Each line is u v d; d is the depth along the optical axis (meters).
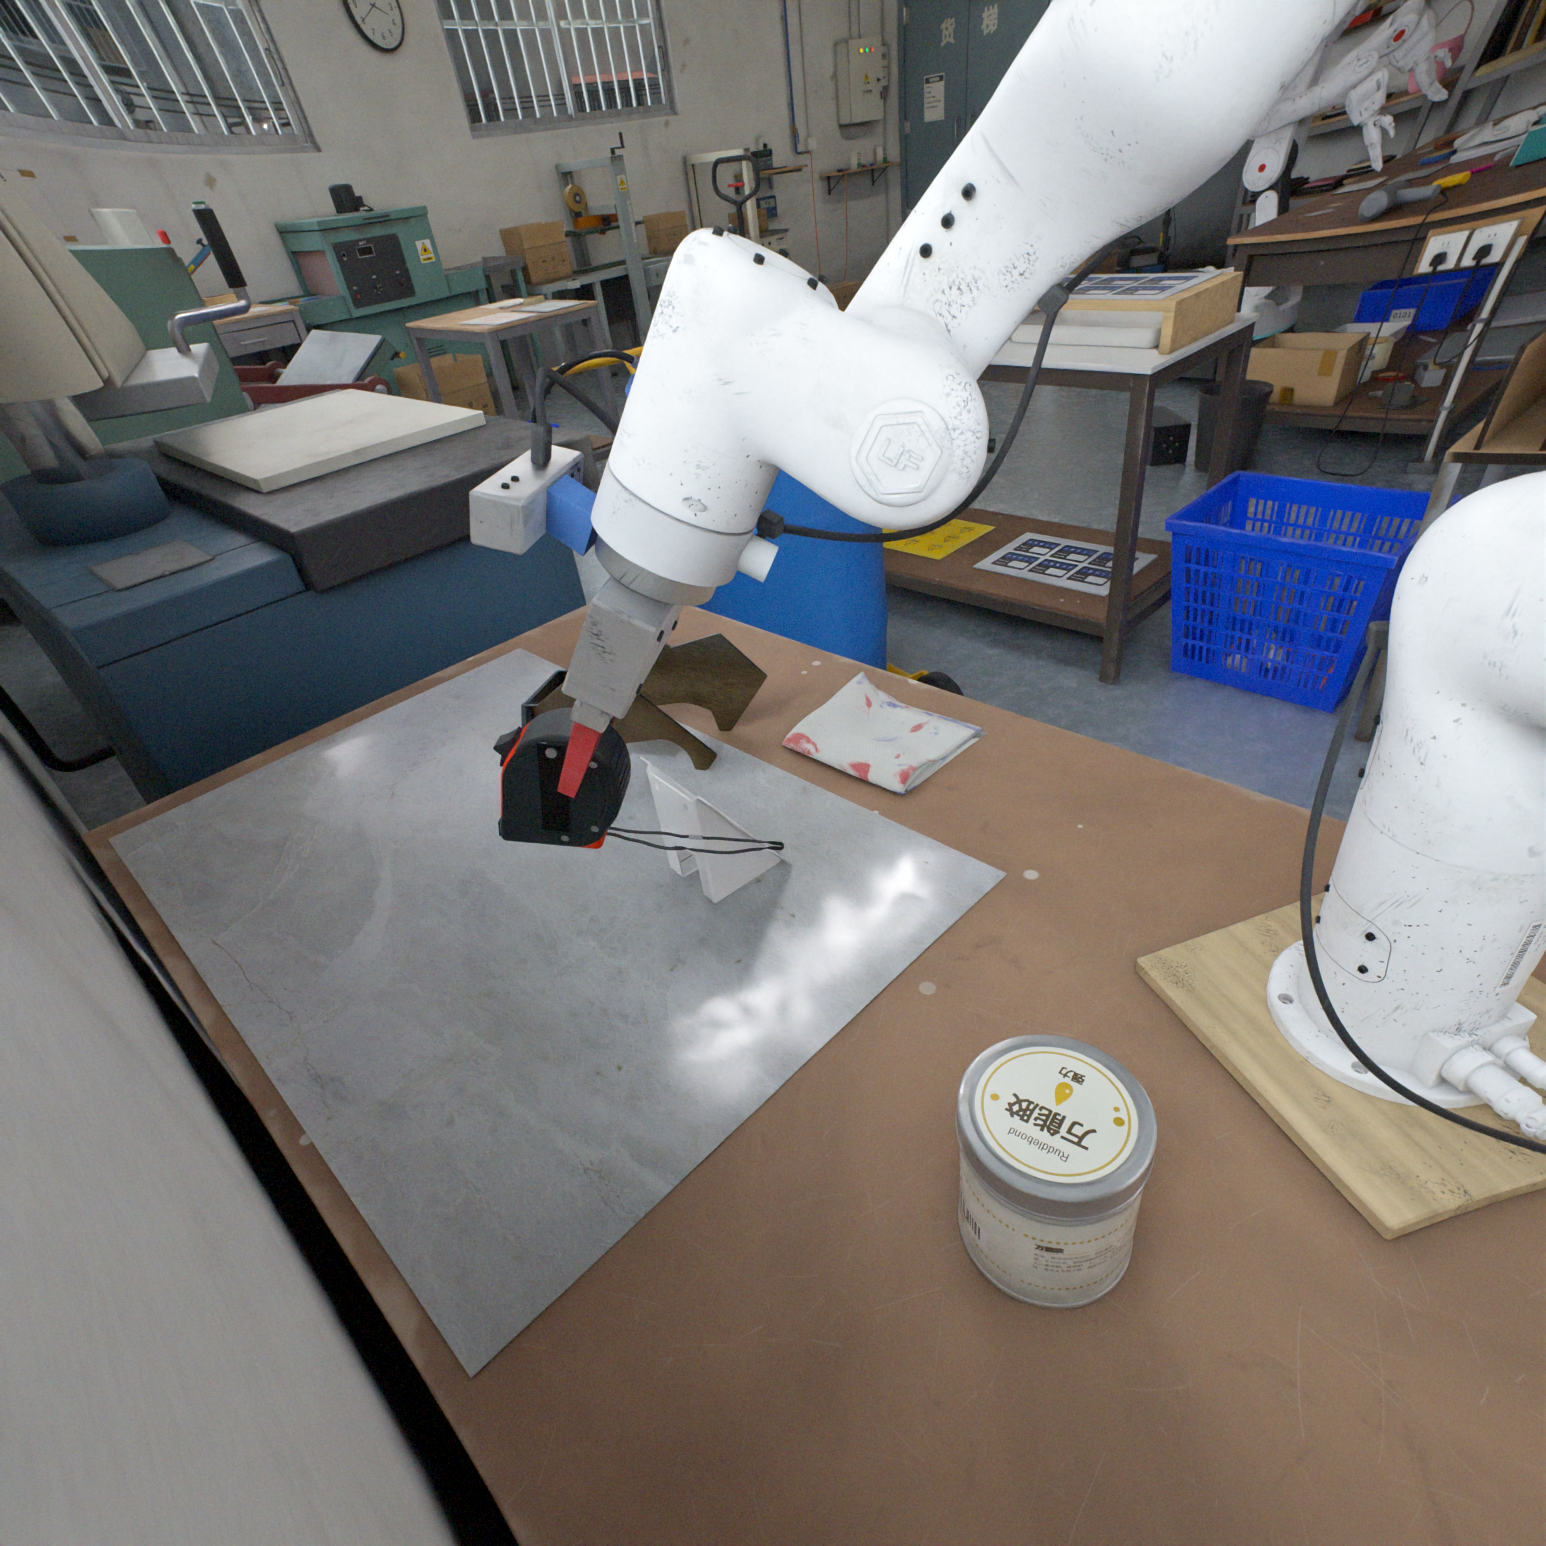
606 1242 0.505
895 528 0.397
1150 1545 0.379
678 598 0.439
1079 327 2.167
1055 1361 0.432
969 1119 0.429
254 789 0.944
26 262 1.237
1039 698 2.415
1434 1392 0.413
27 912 0.423
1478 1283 0.444
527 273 6.076
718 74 7.066
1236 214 6.391
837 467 0.379
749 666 0.876
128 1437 0.161
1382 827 0.452
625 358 2.024
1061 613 2.428
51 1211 0.189
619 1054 0.608
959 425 0.363
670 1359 0.453
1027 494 3.658
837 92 7.874
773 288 0.355
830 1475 0.407
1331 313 5.462
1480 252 2.995
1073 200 0.385
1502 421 1.741
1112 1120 0.420
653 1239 0.504
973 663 2.611
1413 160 4.063
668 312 0.372
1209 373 4.463
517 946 0.705
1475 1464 0.397
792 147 7.755
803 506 1.799
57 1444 0.141
